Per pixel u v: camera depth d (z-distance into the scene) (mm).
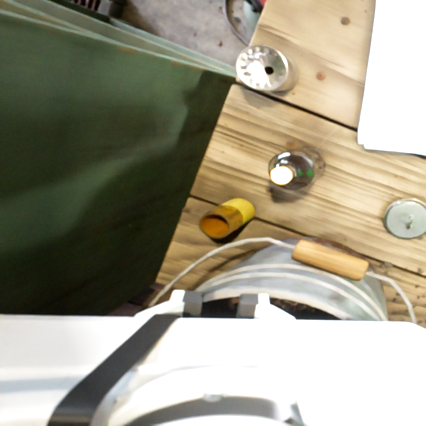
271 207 439
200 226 375
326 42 390
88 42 273
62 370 138
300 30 386
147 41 650
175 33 1142
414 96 394
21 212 290
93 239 395
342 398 150
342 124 462
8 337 146
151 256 548
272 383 139
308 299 278
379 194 439
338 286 330
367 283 387
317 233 450
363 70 399
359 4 381
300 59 394
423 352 195
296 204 439
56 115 278
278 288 279
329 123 413
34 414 107
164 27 1136
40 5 628
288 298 277
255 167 425
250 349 169
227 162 422
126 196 414
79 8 920
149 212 479
